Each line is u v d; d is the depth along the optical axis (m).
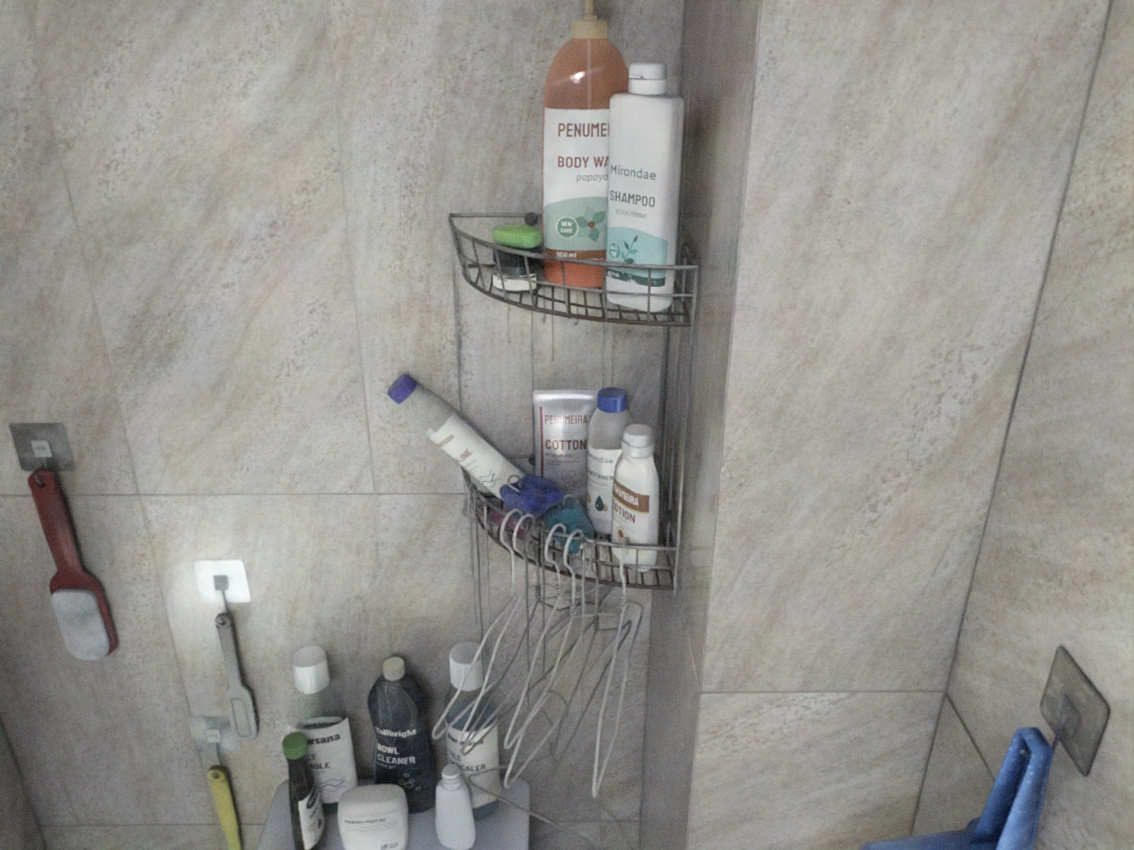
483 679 1.179
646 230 0.861
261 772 1.392
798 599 0.804
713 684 0.846
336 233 1.031
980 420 0.729
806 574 0.793
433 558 1.225
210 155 0.992
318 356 1.096
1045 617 0.678
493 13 0.933
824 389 0.716
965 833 0.743
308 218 1.023
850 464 0.746
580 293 1.065
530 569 1.235
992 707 0.760
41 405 1.119
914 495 0.759
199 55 0.947
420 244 1.037
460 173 1.003
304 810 1.202
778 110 0.624
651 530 0.998
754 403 0.720
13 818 1.369
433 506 1.189
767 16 0.598
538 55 0.951
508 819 1.300
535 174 1.005
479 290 0.961
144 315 1.070
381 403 1.123
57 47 0.942
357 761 1.384
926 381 0.714
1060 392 0.657
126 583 1.236
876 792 0.910
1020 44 0.607
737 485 0.753
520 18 0.936
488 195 1.014
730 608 0.808
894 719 0.868
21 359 1.092
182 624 1.267
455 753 1.244
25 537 1.202
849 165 0.640
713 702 0.855
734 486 0.753
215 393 1.115
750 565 0.788
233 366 1.100
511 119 0.979
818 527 0.772
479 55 0.951
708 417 0.798
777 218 0.656
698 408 0.853
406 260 1.045
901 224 0.659
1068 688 0.645
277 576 1.234
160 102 0.967
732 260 0.689
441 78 0.960
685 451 0.914
